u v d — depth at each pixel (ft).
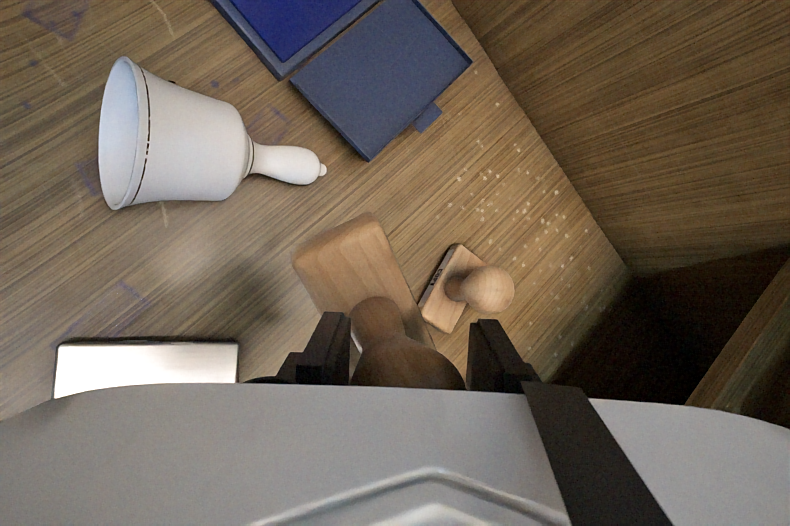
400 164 1.245
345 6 1.153
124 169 0.963
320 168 1.105
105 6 1.008
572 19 1.104
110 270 0.995
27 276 0.944
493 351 0.381
